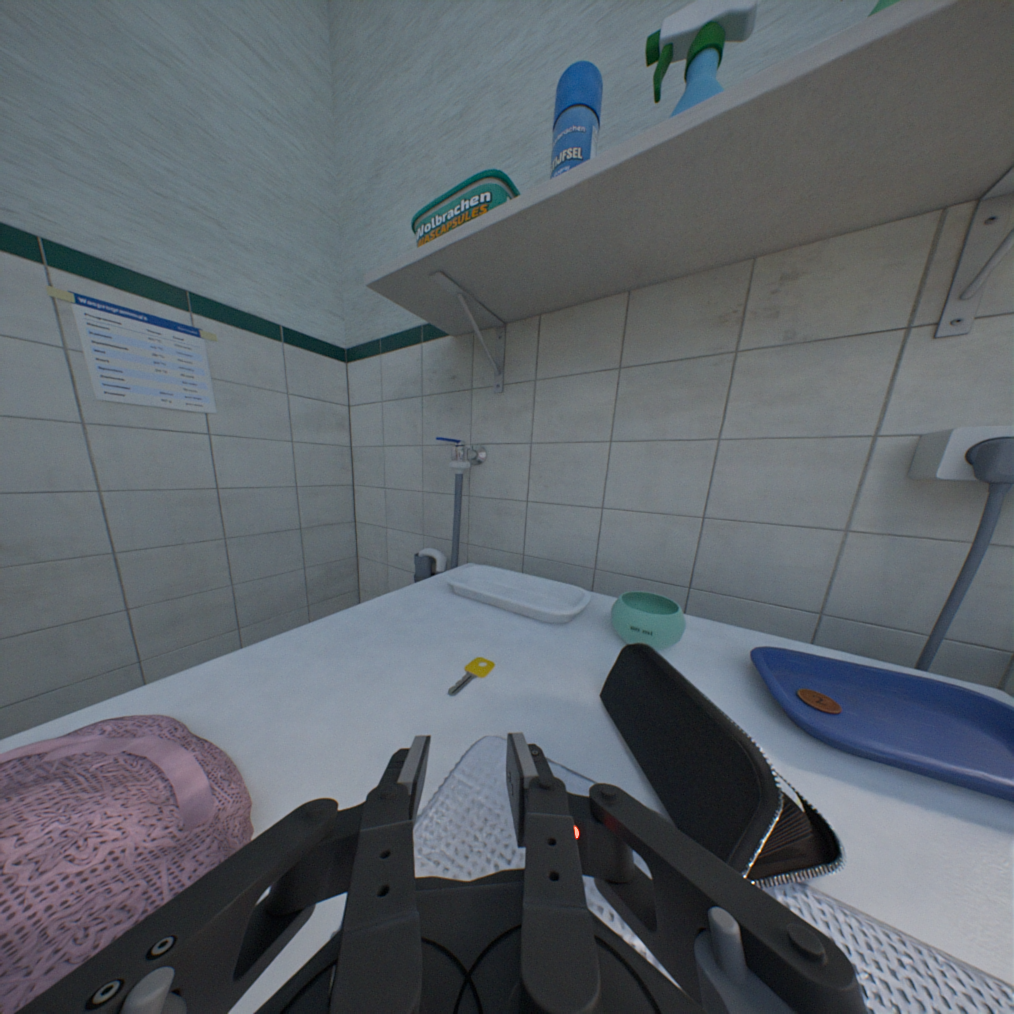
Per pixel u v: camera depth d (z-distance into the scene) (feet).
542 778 0.319
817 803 0.527
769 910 0.194
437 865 0.427
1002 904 0.407
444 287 1.461
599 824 0.280
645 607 1.112
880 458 1.120
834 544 1.220
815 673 0.850
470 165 1.796
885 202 0.951
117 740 0.547
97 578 1.728
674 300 1.375
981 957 0.361
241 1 1.842
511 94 1.612
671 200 0.969
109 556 1.752
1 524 1.460
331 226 2.434
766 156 0.827
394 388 2.429
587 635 1.047
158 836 0.396
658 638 0.902
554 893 0.189
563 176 0.940
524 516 1.970
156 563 1.914
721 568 1.438
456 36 1.721
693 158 0.839
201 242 1.860
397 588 2.817
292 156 2.160
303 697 0.726
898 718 0.715
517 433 1.904
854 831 0.487
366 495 2.851
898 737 0.661
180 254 1.797
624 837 0.260
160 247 1.731
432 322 1.837
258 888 0.206
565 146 1.126
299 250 2.282
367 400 2.630
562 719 0.687
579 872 0.203
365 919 0.171
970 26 0.581
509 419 1.919
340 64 2.209
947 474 0.948
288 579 2.580
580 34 1.409
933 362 1.024
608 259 1.245
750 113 0.731
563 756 0.598
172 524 1.946
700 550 1.472
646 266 1.279
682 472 1.462
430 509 2.423
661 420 1.475
